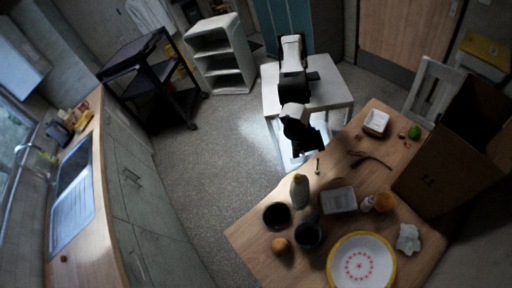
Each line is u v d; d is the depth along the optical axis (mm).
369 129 718
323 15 1591
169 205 1486
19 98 966
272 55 2516
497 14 587
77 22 1601
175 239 1154
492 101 318
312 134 550
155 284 654
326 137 1371
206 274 1123
